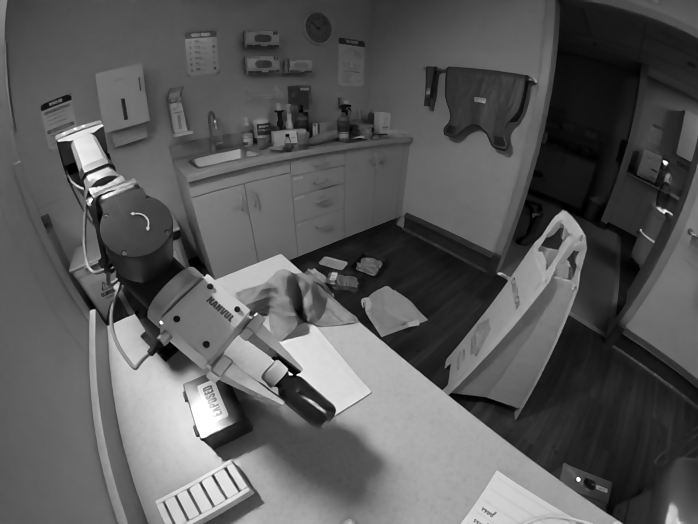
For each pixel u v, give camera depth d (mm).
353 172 1953
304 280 483
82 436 199
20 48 512
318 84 1954
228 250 1593
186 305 225
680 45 667
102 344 375
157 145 1446
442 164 2037
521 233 2657
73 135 272
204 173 1261
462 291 1867
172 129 1453
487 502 231
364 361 416
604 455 804
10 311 157
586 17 1316
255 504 238
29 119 790
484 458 280
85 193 220
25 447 98
